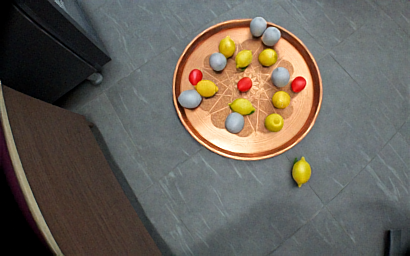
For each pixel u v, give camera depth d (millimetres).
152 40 829
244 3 878
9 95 375
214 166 684
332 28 838
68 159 456
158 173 679
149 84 772
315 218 631
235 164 685
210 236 621
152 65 795
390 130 710
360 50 807
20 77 486
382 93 752
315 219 630
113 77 783
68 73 602
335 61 794
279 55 801
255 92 757
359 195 648
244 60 738
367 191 651
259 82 769
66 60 560
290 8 868
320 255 596
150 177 675
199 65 792
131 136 716
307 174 620
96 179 511
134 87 769
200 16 860
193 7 874
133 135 717
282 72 696
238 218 636
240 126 660
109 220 449
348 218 627
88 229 371
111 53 814
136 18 863
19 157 317
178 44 821
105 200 487
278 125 650
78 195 411
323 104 742
